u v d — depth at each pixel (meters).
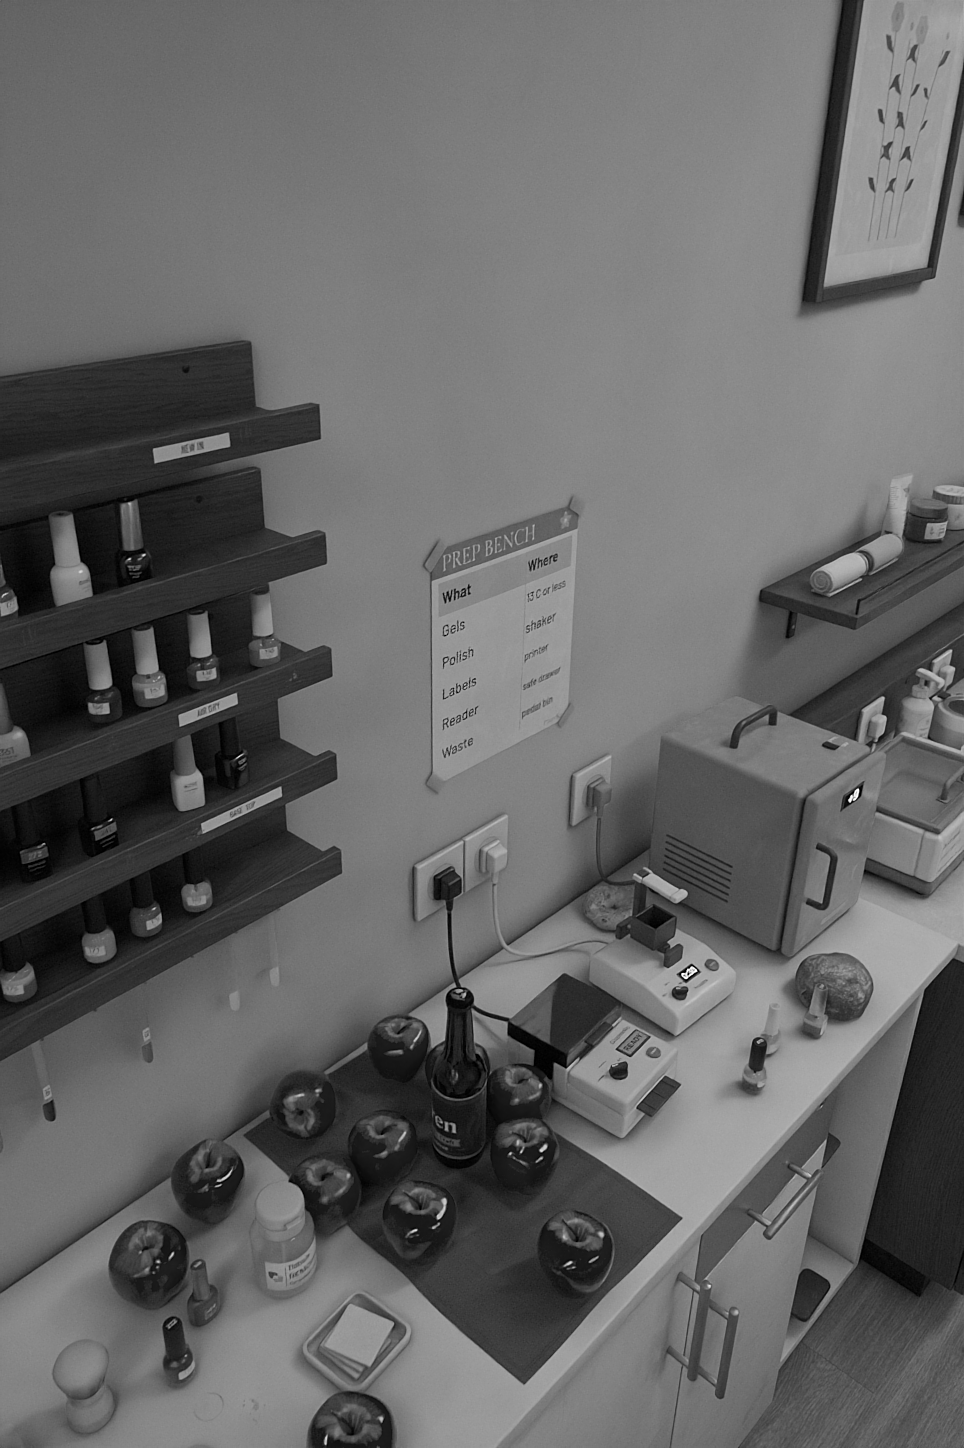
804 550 1.978
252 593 1.060
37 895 0.946
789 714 2.140
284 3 0.959
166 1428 1.064
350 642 1.256
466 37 1.106
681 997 1.511
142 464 0.888
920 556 2.053
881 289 1.829
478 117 1.148
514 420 1.333
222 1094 1.344
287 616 1.178
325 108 1.019
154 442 0.889
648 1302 1.262
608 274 1.370
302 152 1.017
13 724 0.979
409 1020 1.438
